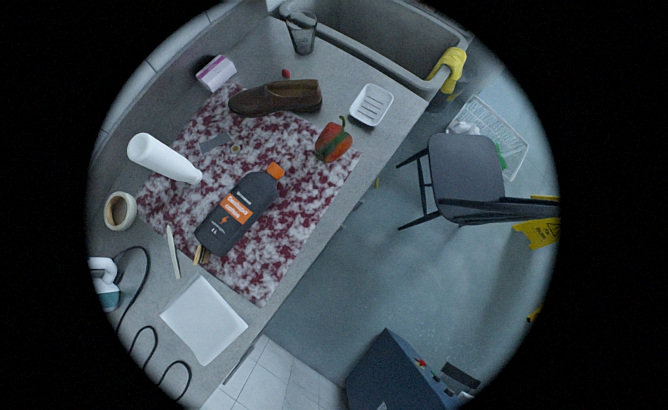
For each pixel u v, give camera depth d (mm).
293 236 485
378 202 1414
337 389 1204
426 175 1442
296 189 500
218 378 440
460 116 1455
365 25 765
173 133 519
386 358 1037
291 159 509
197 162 507
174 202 494
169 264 474
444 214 950
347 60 550
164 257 476
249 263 476
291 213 492
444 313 1319
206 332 448
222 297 466
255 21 551
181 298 458
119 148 459
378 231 1388
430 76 613
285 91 513
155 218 488
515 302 1324
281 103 493
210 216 434
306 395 985
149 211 490
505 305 1323
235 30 522
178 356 445
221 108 528
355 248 1373
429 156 989
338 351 1286
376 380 971
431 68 764
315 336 1298
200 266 474
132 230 484
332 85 538
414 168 1448
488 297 1331
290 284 471
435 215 1039
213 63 506
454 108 1518
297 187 500
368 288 1340
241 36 555
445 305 1326
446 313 1319
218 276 471
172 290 466
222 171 504
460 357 1276
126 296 462
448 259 1366
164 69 437
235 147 510
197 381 437
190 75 511
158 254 477
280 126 521
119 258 452
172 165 383
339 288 1339
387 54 834
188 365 442
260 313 462
